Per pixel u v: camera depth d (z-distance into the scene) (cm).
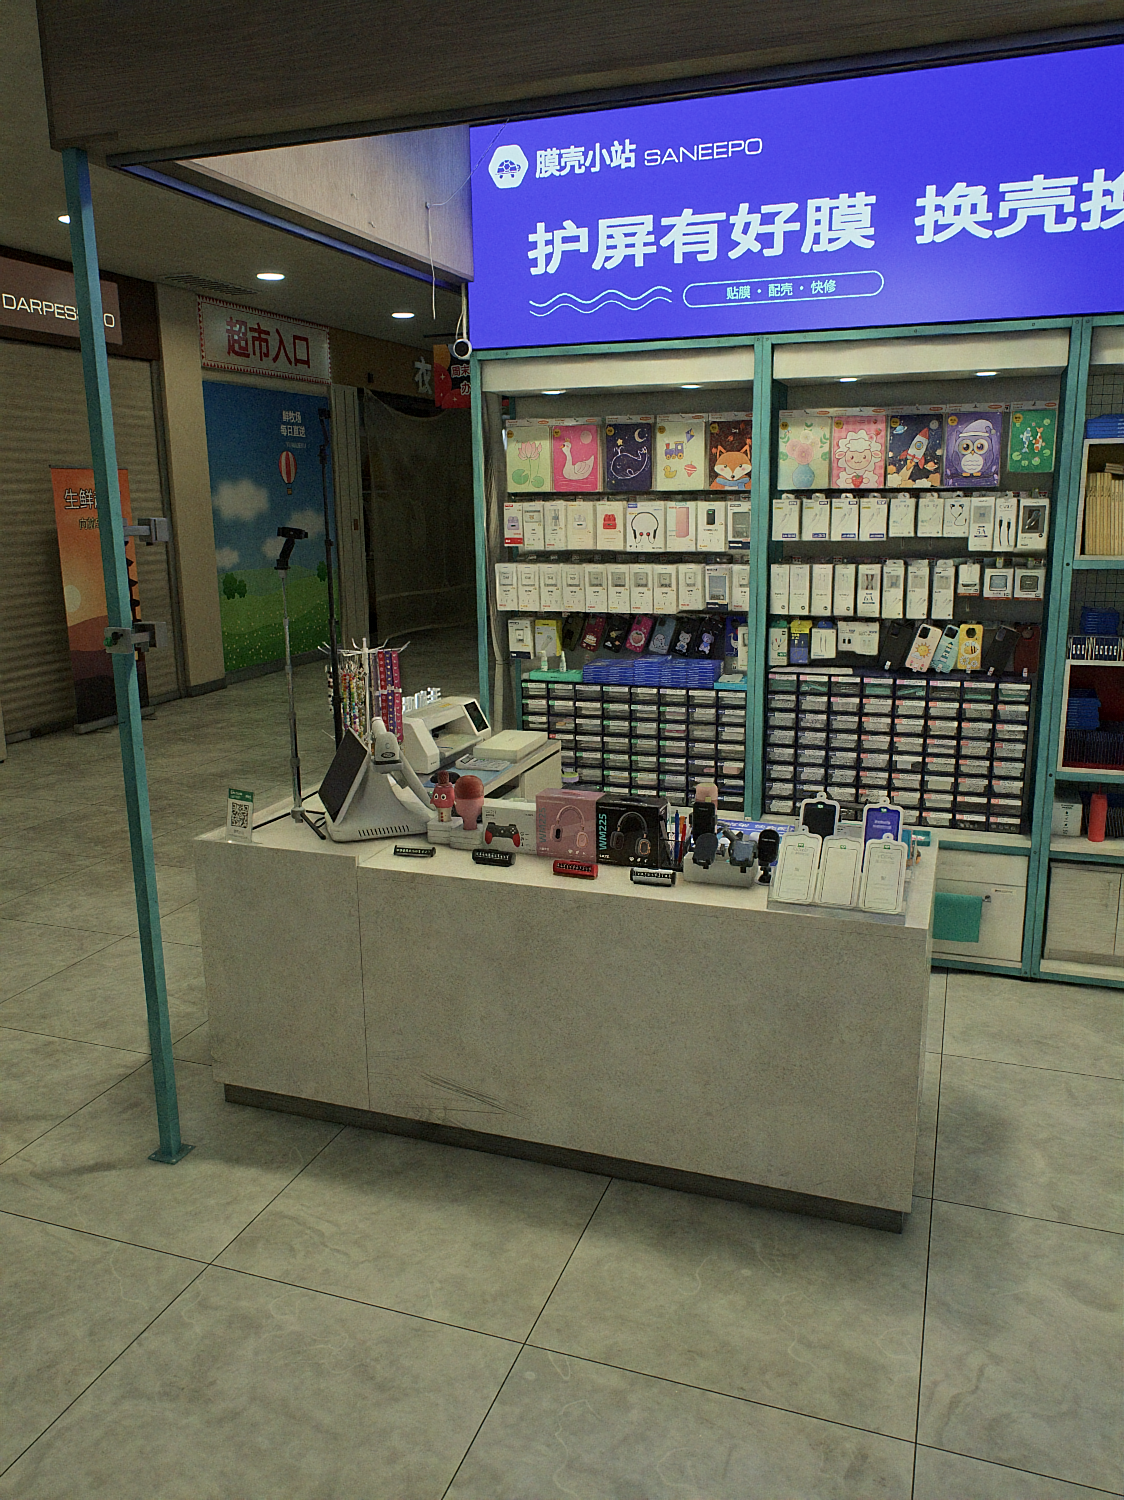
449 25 222.6
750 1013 274.8
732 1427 219.7
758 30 204.4
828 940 264.5
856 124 374.9
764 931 269.3
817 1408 224.0
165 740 839.5
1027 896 408.0
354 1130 323.6
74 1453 215.7
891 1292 255.9
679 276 403.8
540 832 308.8
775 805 440.5
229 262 864.8
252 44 237.0
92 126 253.5
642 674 447.6
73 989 418.3
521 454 458.3
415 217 383.0
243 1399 228.0
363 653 378.5
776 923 267.8
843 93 374.3
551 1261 267.6
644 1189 294.6
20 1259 270.7
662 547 441.5
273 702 986.2
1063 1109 329.7
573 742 465.6
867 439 411.6
